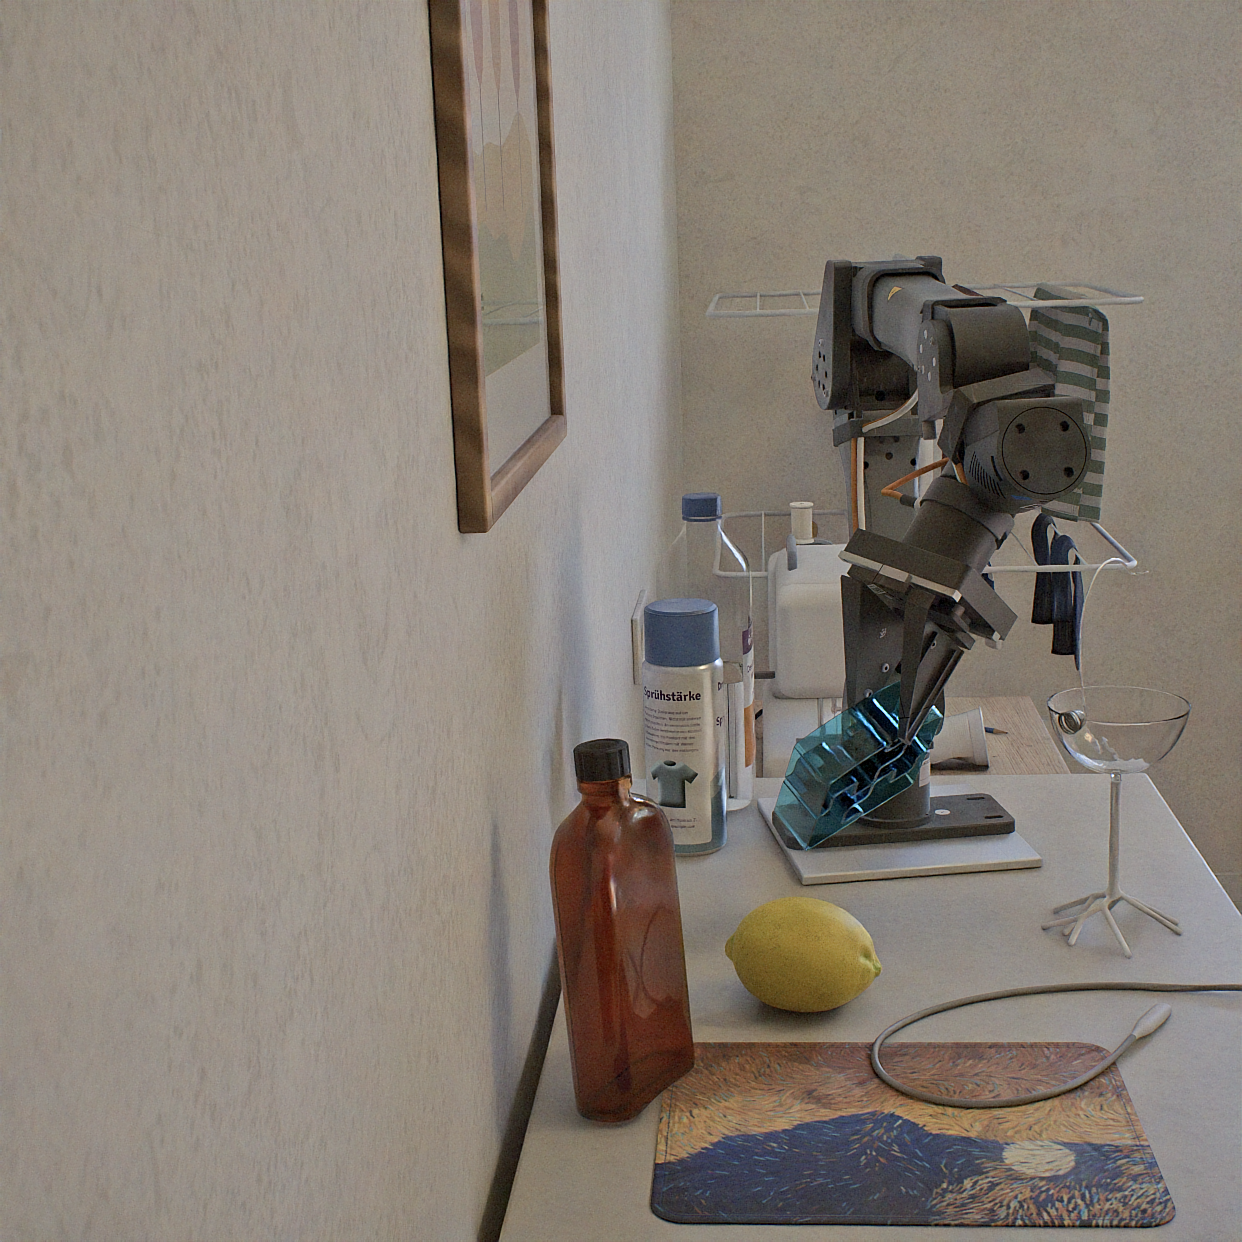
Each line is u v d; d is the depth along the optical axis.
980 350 1.168
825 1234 0.923
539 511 1.292
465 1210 0.932
